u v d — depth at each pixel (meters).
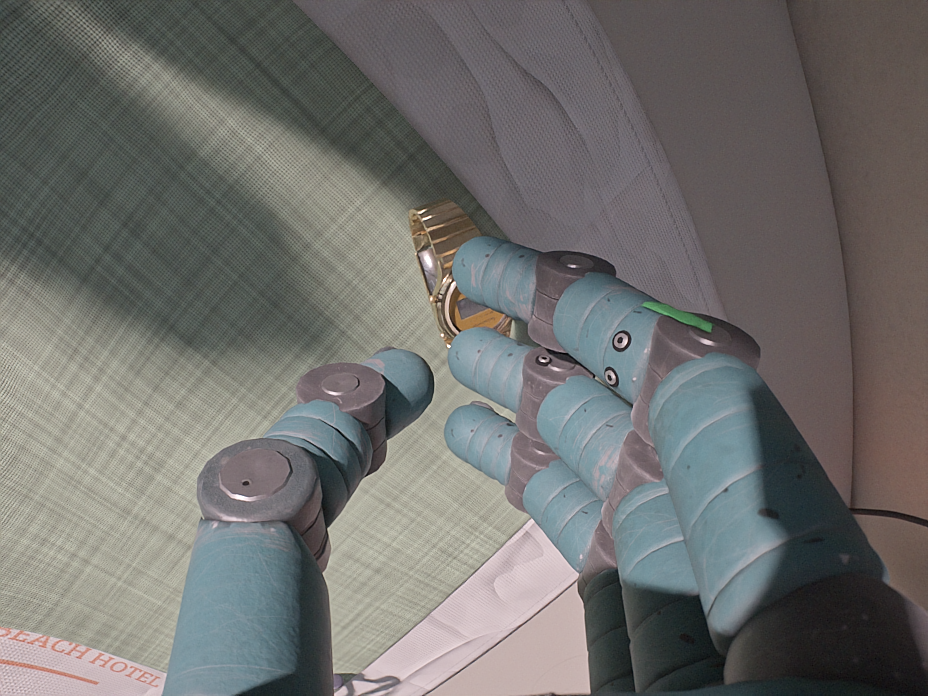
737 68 0.233
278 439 0.094
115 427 0.176
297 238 0.182
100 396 0.169
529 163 0.208
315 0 0.152
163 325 0.172
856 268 0.340
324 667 0.062
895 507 0.480
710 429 0.055
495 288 0.105
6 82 0.122
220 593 0.062
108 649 0.207
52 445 0.166
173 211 0.160
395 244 0.197
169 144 0.150
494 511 0.269
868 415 0.437
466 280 0.110
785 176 0.276
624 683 0.069
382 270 0.199
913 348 0.330
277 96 0.160
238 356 0.188
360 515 0.237
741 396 0.057
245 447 0.091
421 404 0.128
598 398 0.098
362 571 0.250
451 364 0.123
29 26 0.120
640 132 0.222
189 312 0.175
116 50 0.131
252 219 0.173
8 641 0.187
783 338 0.331
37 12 0.120
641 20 0.203
